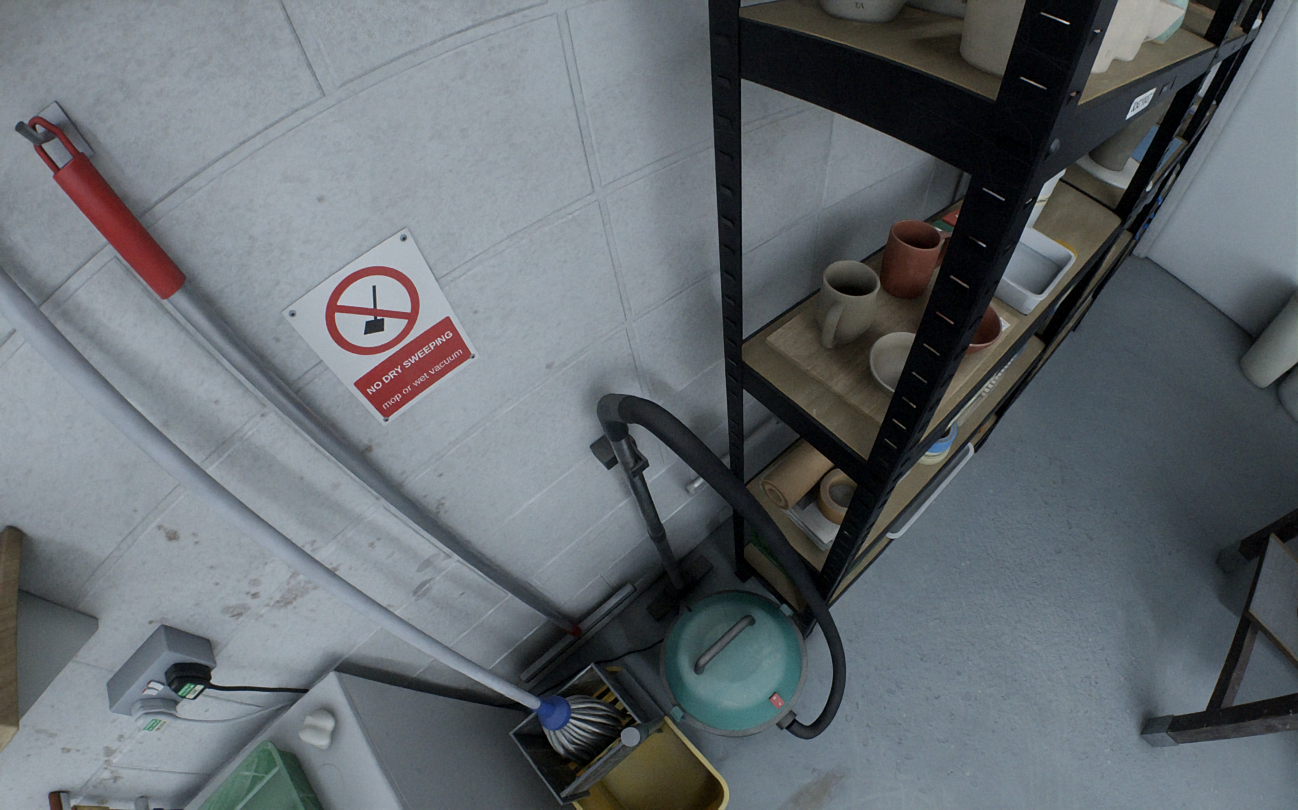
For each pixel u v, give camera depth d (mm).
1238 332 2256
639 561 1395
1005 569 1610
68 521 268
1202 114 1186
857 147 848
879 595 1576
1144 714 1344
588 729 962
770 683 977
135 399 288
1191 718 1134
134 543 342
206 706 516
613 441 788
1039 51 202
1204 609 1503
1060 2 175
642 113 521
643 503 994
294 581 558
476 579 886
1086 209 951
